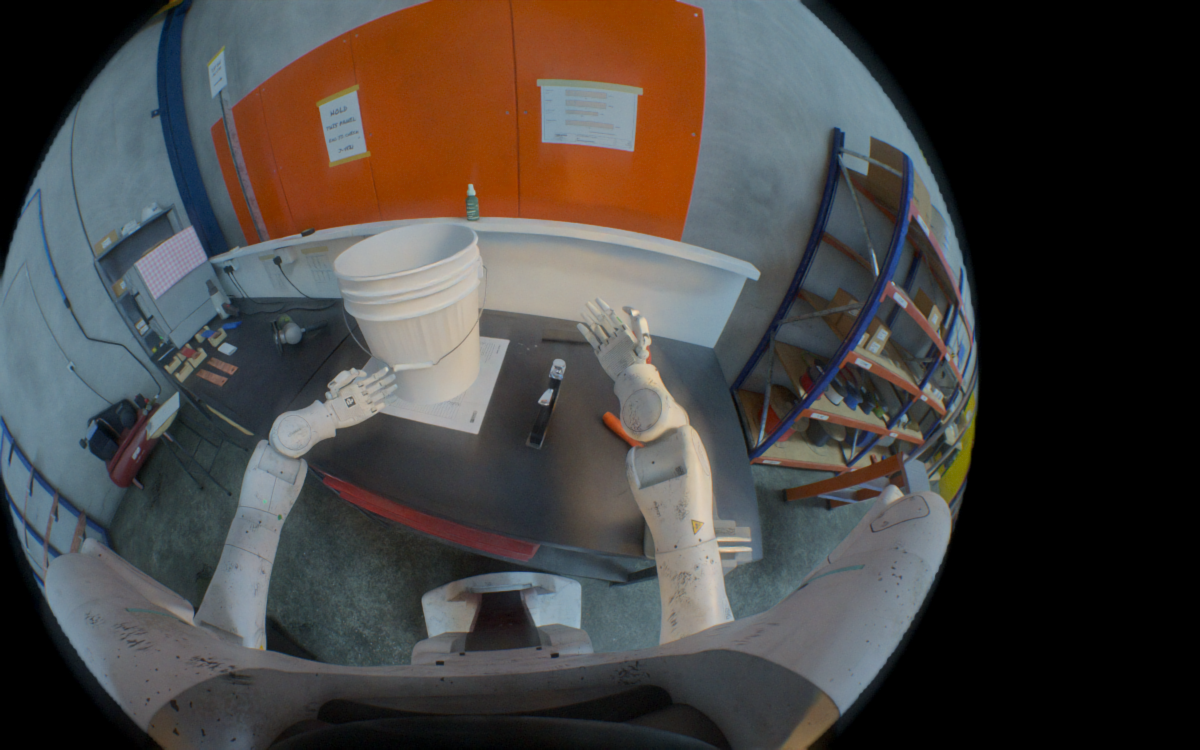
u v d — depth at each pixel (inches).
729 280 23.96
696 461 10.29
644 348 16.07
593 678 2.78
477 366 28.64
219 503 51.41
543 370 29.58
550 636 8.93
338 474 22.21
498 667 4.25
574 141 26.72
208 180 57.25
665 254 25.33
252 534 10.96
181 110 30.77
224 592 7.75
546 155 29.16
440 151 31.92
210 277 44.43
